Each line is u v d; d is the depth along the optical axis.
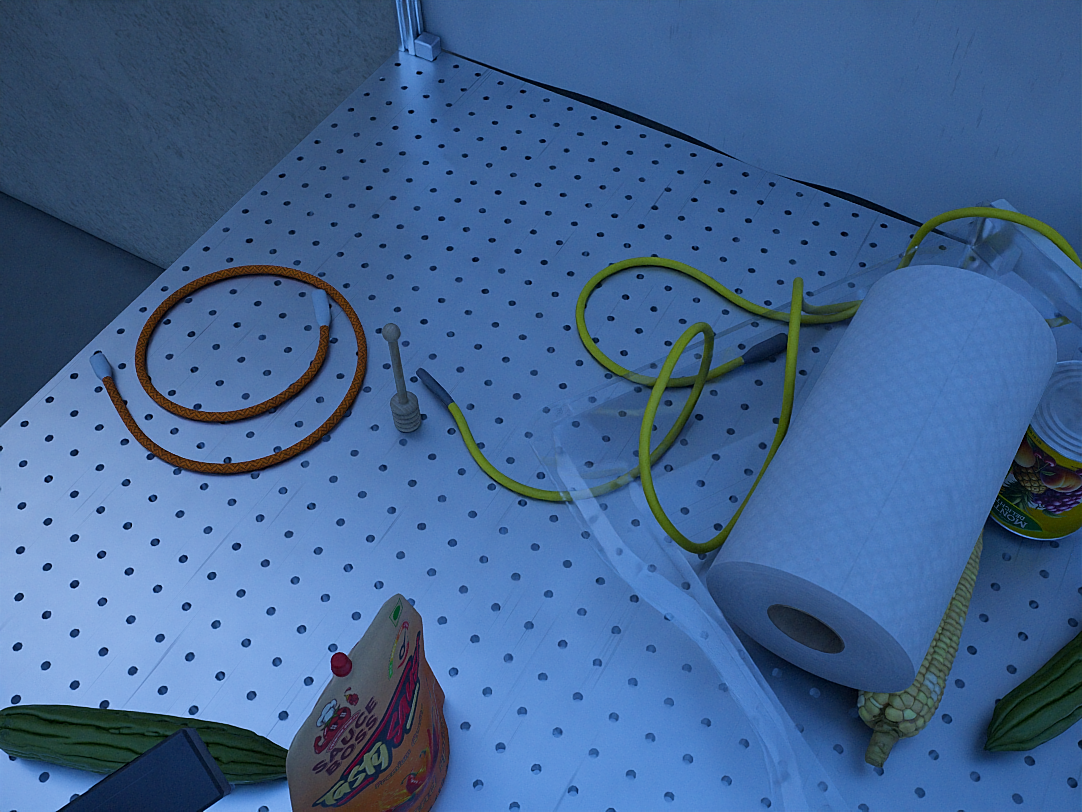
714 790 0.610
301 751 0.444
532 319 0.816
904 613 0.530
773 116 0.862
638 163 0.916
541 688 0.646
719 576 0.587
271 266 0.841
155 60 1.354
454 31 0.986
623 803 0.607
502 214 0.882
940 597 0.551
